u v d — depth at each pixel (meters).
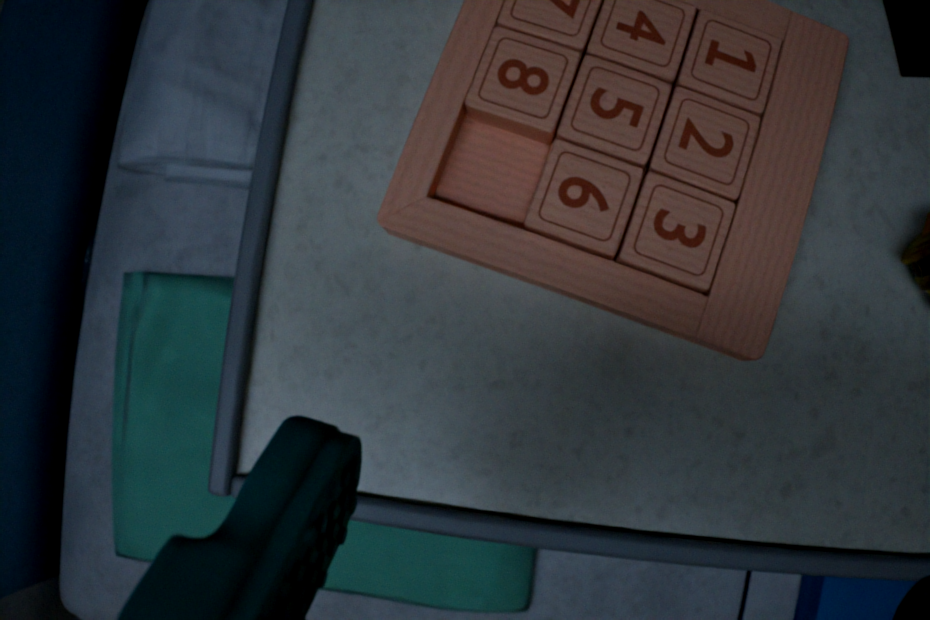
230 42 0.556
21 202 0.517
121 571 0.568
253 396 0.290
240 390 0.284
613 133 0.263
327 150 0.293
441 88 0.273
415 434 0.284
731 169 0.260
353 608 0.555
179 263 0.580
